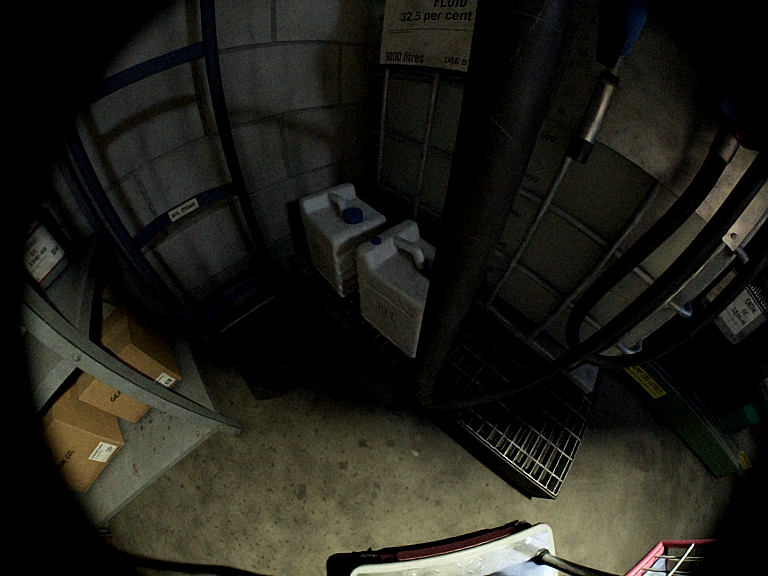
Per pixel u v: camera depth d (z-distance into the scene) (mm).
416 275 524
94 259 217
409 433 675
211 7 102
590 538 434
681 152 159
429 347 177
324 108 603
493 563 339
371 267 520
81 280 175
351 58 516
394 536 474
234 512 425
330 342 835
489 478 601
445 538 478
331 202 668
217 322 787
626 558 336
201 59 242
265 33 298
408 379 645
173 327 618
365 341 725
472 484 588
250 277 814
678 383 650
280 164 634
